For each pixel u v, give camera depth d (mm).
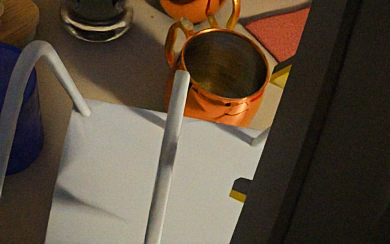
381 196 73
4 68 361
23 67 162
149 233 154
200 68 493
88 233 281
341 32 106
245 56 460
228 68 488
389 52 87
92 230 282
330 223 85
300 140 105
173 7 536
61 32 518
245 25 580
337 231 82
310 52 117
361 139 86
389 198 69
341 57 104
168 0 531
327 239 84
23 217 400
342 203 84
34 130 393
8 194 407
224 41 455
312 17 124
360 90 92
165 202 157
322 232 87
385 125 80
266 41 573
